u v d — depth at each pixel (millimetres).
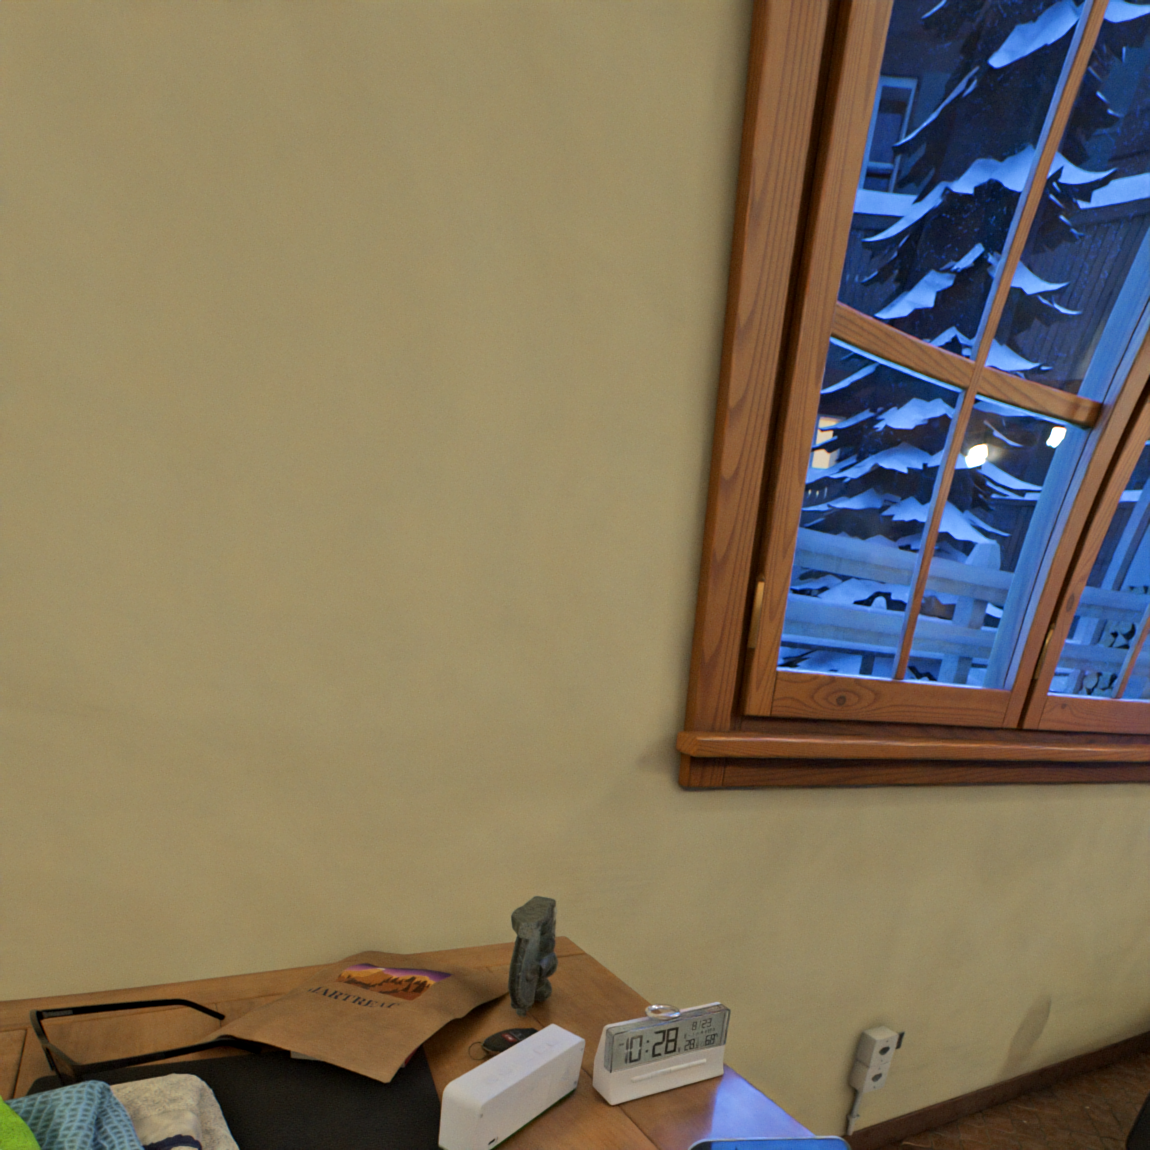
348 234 726
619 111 799
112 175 674
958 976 1808
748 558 1000
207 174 690
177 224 687
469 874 1024
